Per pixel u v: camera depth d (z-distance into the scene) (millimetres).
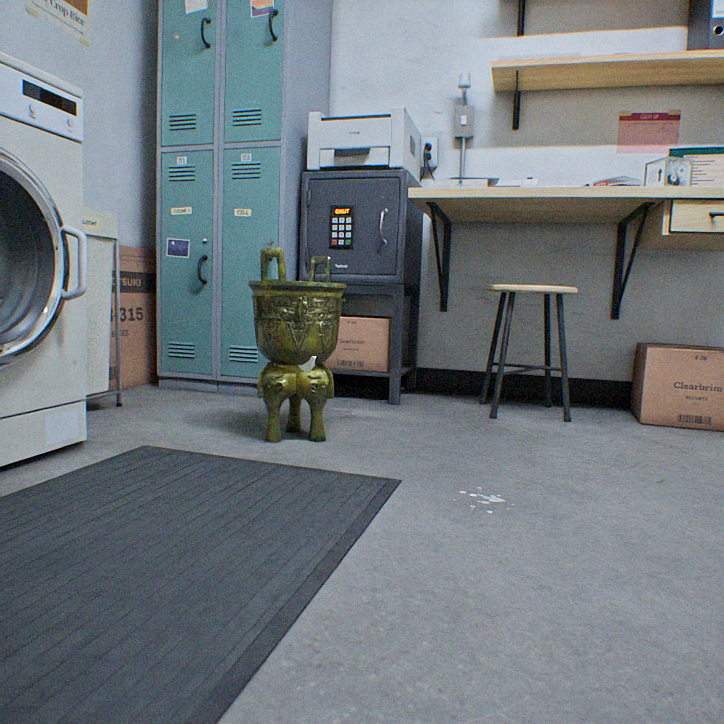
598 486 1193
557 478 1241
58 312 1187
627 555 862
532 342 2238
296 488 1107
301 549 841
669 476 1277
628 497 1129
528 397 2260
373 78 2297
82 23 1954
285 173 1977
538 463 1354
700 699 538
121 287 2139
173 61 2046
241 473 1186
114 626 623
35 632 601
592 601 724
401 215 1956
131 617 643
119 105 2179
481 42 2166
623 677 572
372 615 679
